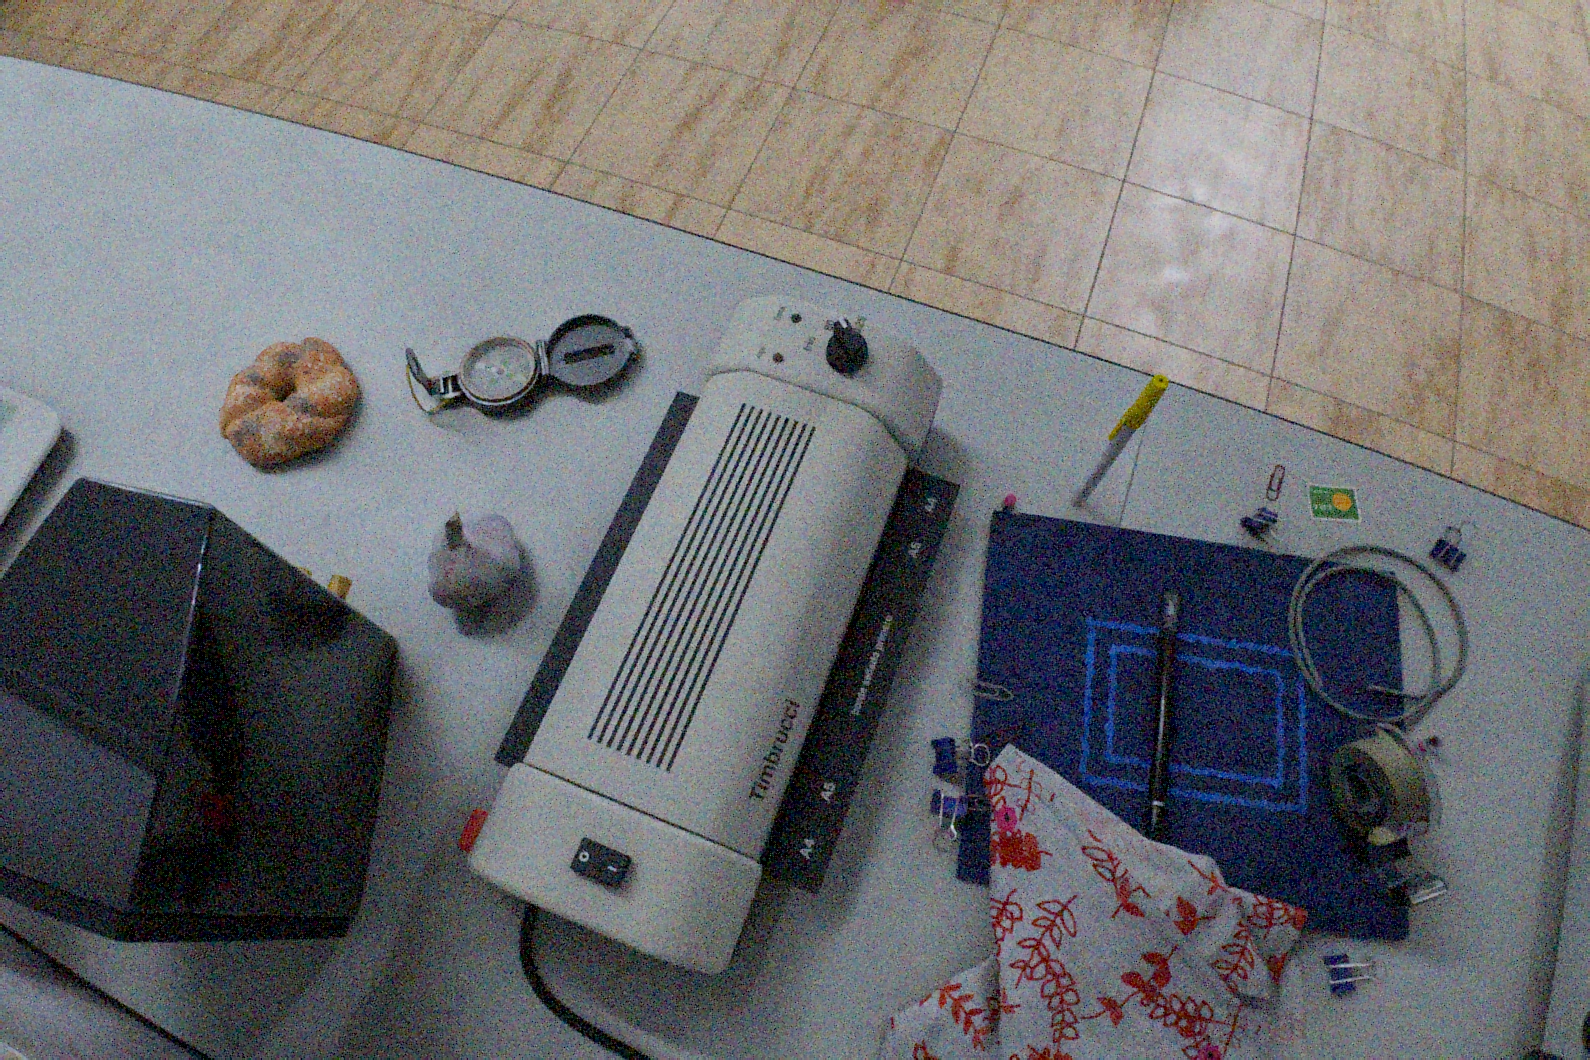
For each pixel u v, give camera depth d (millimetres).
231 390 595
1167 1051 454
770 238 1792
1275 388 1651
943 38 2010
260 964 481
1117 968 466
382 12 2080
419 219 680
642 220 676
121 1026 465
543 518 584
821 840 479
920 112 1920
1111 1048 453
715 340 635
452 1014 472
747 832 447
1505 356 1678
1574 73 2008
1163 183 1841
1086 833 488
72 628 349
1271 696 529
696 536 483
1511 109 1947
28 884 312
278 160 709
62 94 753
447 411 615
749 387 518
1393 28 2045
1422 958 474
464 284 656
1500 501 581
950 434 604
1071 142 1885
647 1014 473
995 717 527
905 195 1831
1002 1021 451
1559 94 1974
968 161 1865
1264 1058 455
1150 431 603
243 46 2052
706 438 510
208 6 2120
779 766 463
